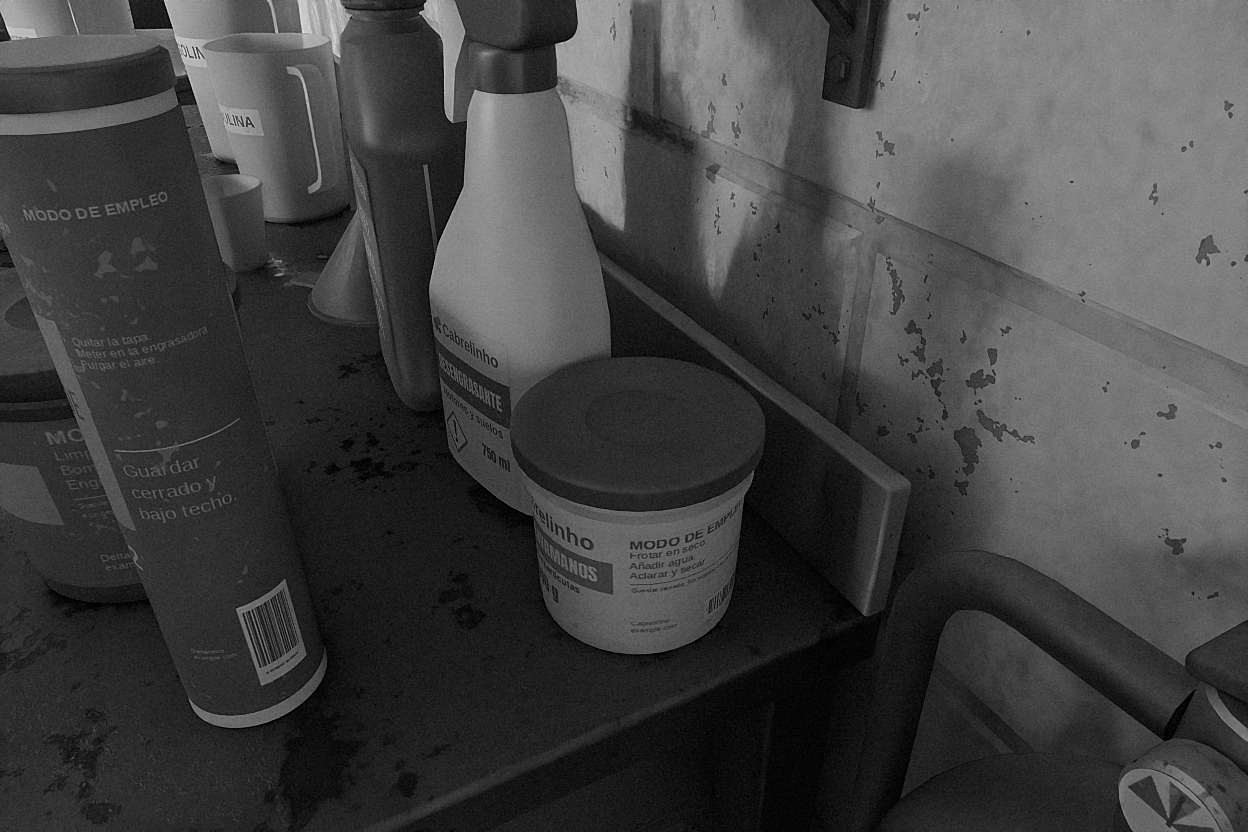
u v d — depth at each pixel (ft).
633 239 1.982
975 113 1.067
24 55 0.726
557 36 1.080
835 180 1.325
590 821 1.466
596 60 1.930
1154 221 0.903
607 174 2.017
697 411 1.160
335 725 1.091
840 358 1.430
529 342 1.234
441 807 1.003
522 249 1.193
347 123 1.548
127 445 0.860
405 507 1.465
